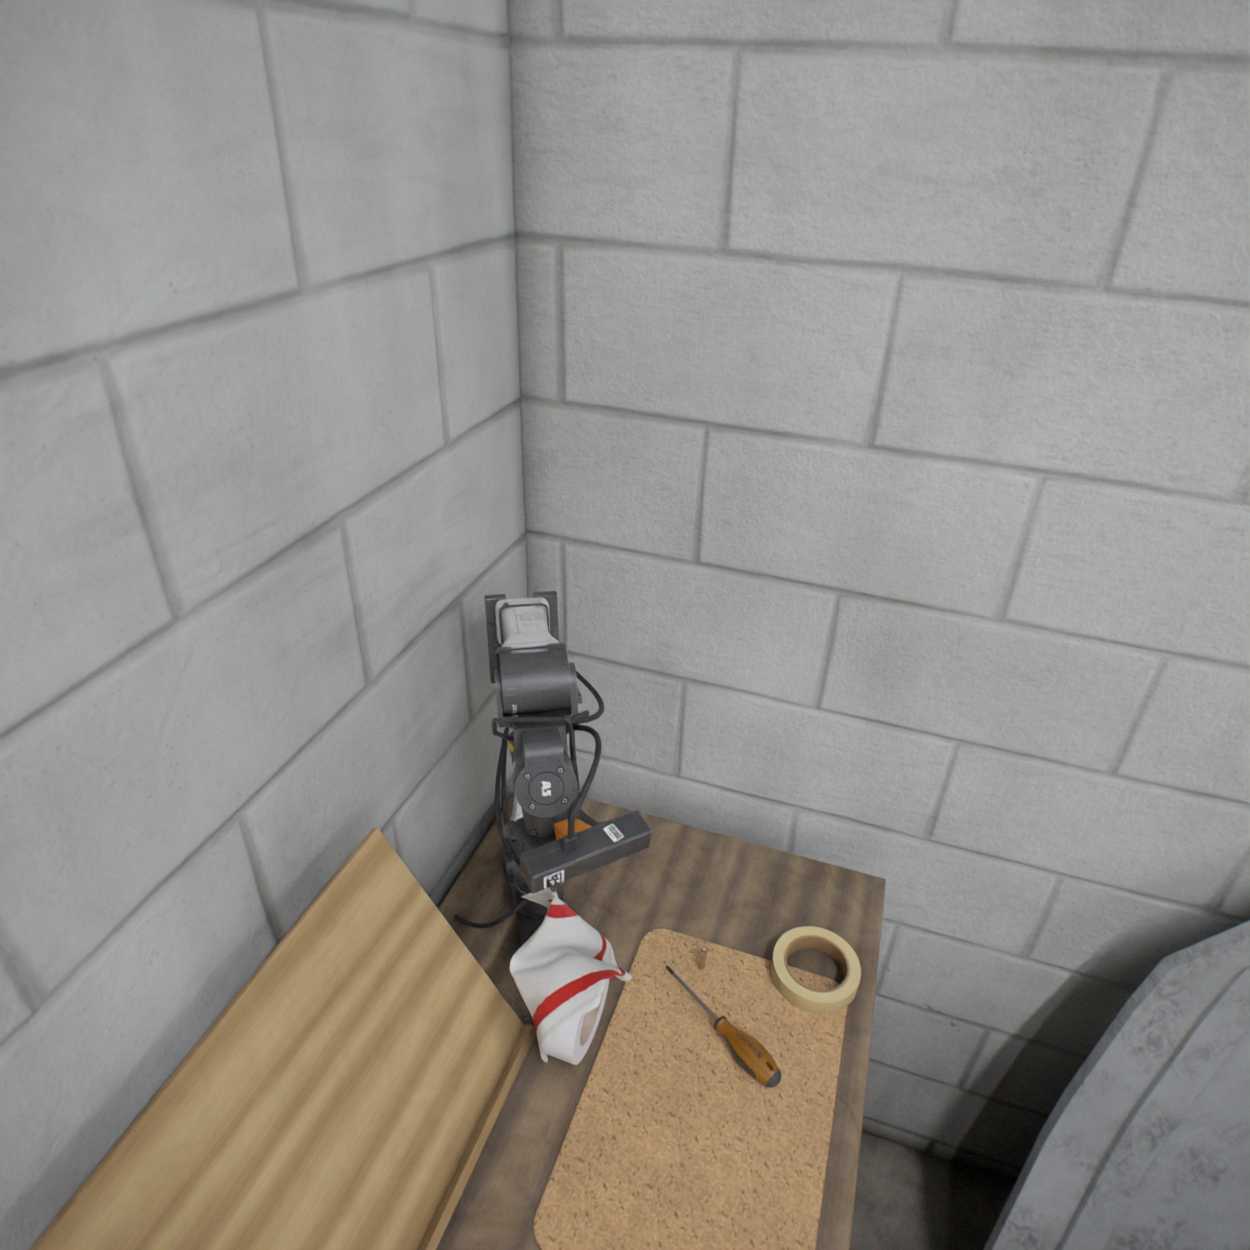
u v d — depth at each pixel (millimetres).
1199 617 960
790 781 1290
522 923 1092
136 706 589
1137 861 1156
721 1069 940
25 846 523
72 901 567
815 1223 807
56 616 514
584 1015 902
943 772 1189
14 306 449
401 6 705
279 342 654
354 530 803
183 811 655
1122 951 1246
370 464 805
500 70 880
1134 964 1251
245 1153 657
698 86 855
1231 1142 1148
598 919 1114
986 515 983
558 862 737
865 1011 1010
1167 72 728
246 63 563
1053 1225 1253
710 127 871
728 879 1181
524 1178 837
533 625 902
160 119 510
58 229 464
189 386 578
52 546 501
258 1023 695
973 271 859
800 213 885
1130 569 958
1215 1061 1098
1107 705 1053
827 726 1214
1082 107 759
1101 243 809
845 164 847
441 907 1122
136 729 593
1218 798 1070
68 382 489
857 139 833
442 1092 839
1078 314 846
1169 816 1104
